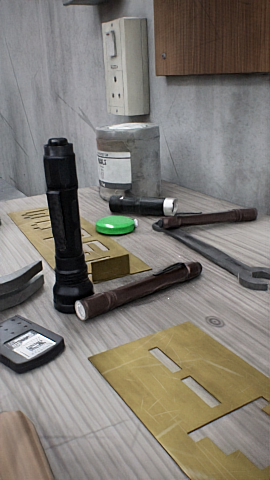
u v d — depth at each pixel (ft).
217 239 1.749
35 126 4.947
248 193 2.108
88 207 2.256
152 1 2.479
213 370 0.985
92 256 1.635
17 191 3.916
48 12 3.898
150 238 1.795
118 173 2.247
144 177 2.265
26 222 2.058
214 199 2.285
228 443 0.796
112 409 0.891
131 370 0.998
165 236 1.808
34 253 1.701
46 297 1.357
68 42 3.643
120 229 1.828
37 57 4.406
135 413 0.872
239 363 1.004
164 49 2.356
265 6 1.710
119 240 1.790
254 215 1.919
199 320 1.191
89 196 2.460
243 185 2.127
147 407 0.886
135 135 2.179
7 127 6.126
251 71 1.842
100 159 2.296
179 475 0.738
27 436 0.752
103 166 2.288
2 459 0.710
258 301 1.272
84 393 0.940
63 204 1.166
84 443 0.812
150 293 1.349
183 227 1.901
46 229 1.962
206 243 1.661
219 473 0.734
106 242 1.764
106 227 1.829
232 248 1.654
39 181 5.260
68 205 1.171
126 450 0.793
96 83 3.333
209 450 0.779
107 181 2.296
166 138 2.639
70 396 0.933
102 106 3.323
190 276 1.405
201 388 0.937
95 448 0.800
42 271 1.540
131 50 2.571
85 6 3.231
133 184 2.260
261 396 0.903
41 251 1.706
